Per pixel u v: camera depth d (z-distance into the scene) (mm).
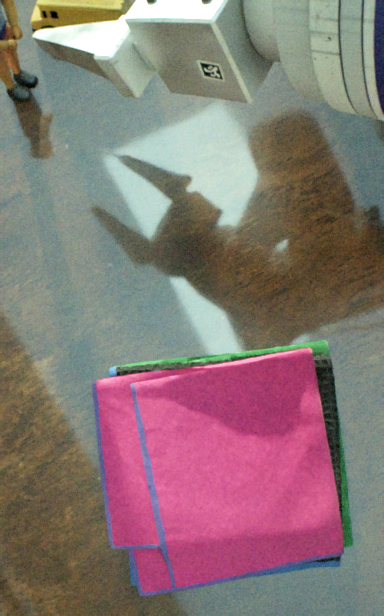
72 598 412
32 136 426
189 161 425
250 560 401
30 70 428
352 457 417
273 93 428
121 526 407
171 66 224
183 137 426
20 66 428
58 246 422
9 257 422
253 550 398
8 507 415
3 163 425
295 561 403
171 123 427
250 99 223
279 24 172
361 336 421
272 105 428
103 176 425
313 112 428
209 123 427
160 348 420
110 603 412
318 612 413
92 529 415
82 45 235
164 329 420
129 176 425
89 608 412
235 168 425
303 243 423
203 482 394
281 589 413
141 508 403
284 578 414
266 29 192
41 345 420
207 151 426
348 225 424
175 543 395
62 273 422
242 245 423
